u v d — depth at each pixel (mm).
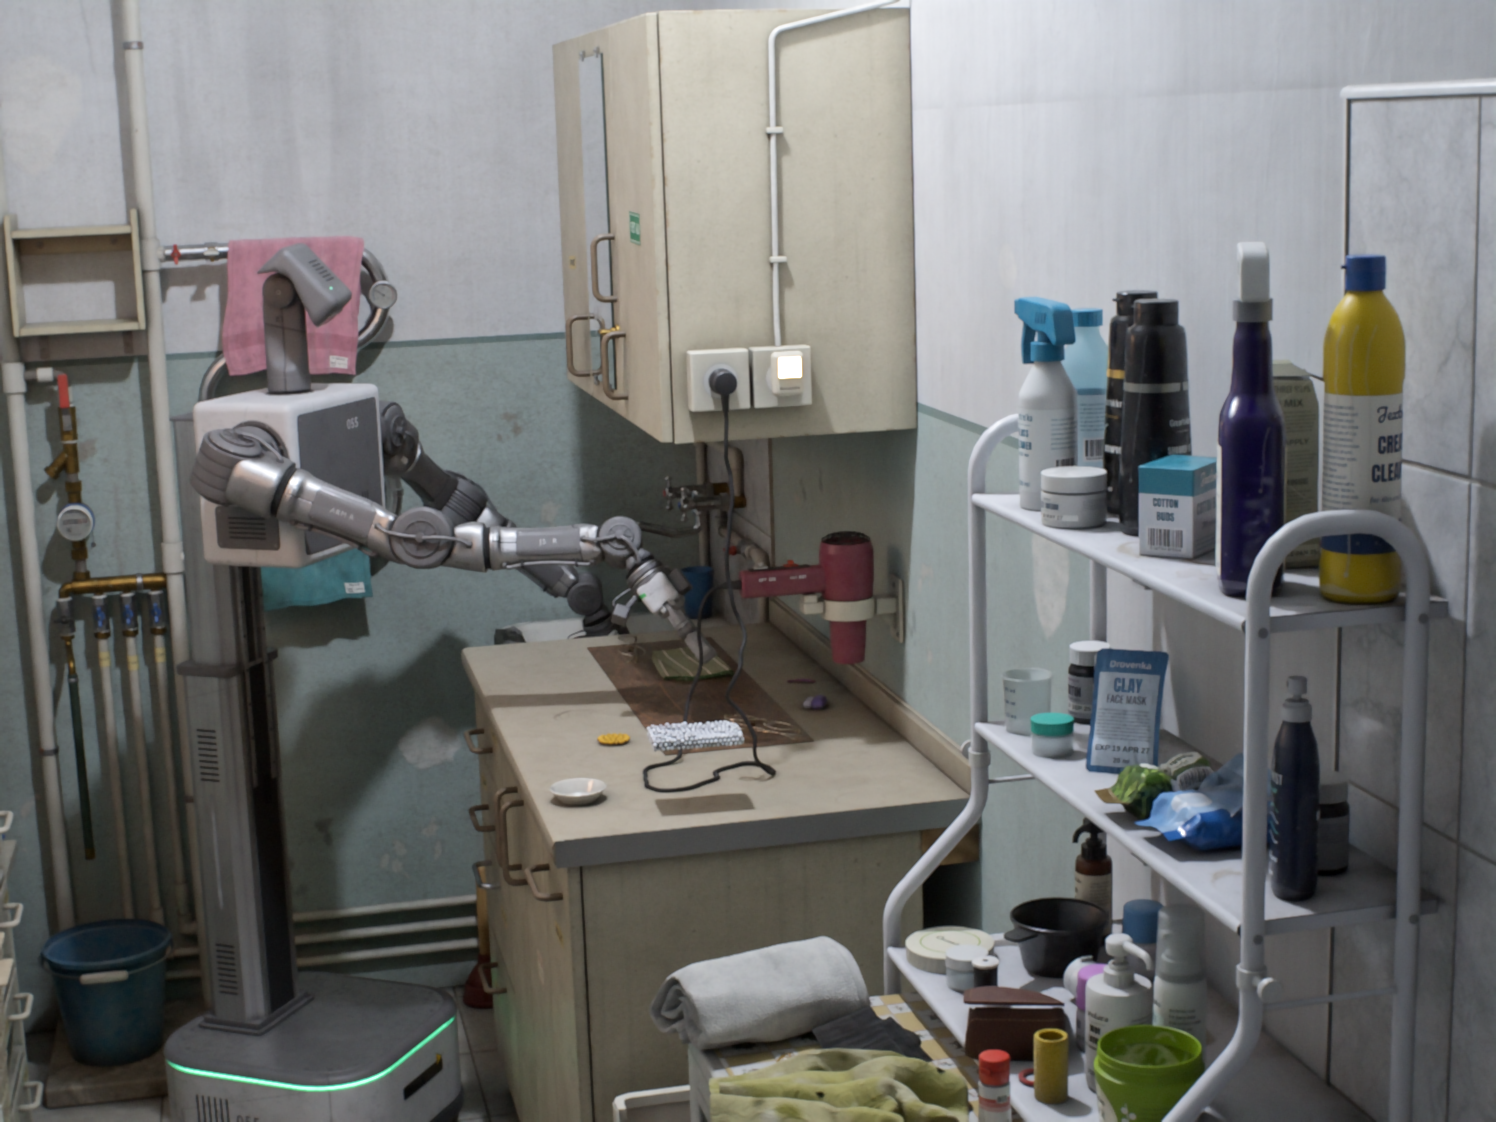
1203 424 2220
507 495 4534
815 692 3593
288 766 4529
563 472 4552
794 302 3091
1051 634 2694
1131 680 2188
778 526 4056
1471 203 1686
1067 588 2629
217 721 3699
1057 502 2115
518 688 3682
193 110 4254
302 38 4277
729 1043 2265
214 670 3678
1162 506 1955
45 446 4302
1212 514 1977
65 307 4264
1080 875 2376
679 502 4252
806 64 3034
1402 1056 1799
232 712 3702
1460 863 1774
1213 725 2250
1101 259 2450
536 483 4543
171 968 4548
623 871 2919
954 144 2915
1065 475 2111
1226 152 2120
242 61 4259
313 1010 3890
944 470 3061
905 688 3328
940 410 3059
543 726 3438
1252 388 1775
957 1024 2193
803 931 2995
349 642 4513
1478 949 1756
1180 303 2252
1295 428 1869
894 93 3070
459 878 4658
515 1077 3812
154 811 4481
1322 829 1852
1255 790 1721
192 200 4284
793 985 2282
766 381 3066
